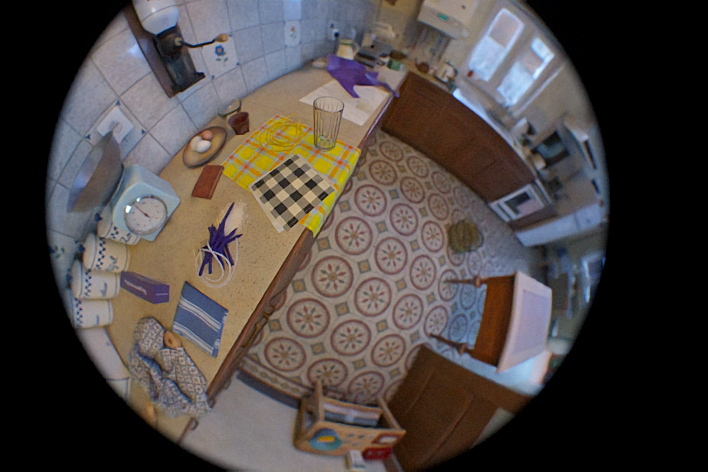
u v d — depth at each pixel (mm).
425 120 1340
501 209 1386
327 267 1151
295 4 351
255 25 326
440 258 1243
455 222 1422
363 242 1256
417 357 828
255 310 262
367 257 1207
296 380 732
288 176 390
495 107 974
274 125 466
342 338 926
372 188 1475
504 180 1143
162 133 305
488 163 1179
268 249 319
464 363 746
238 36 314
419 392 528
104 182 98
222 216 335
